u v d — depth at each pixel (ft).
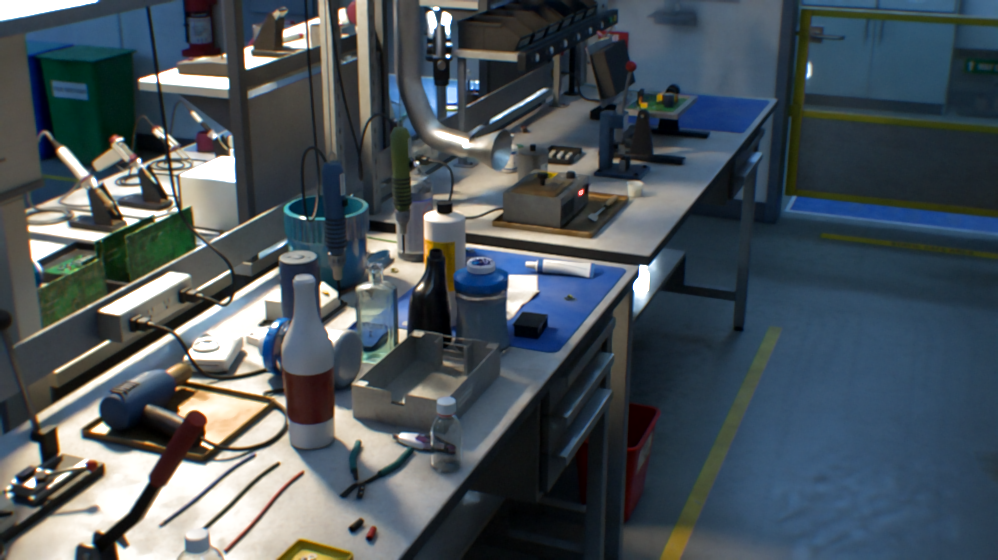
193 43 21.946
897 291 16.742
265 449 6.433
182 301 7.586
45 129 22.924
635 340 15.146
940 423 13.088
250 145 8.881
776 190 19.313
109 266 8.367
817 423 13.080
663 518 11.297
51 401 7.194
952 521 11.262
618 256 9.407
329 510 5.869
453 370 7.348
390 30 20.950
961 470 12.145
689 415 13.247
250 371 7.338
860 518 11.306
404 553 5.545
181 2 22.326
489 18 11.498
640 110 11.739
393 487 6.072
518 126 13.185
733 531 11.094
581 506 10.497
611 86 11.971
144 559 5.477
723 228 19.294
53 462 6.160
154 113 23.351
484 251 9.361
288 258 7.445
